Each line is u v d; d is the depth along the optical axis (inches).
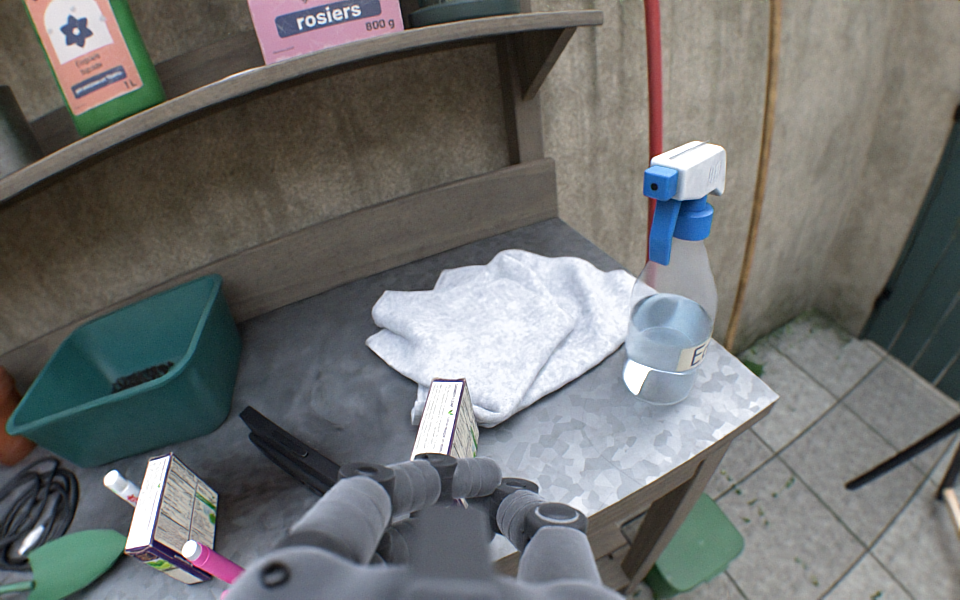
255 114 18.13
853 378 47.62
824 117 34.94
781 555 32.79
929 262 38.39
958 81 28.31
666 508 19.29
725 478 41.38
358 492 5.04
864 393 45.20
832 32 28.70
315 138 20.13
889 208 42.35
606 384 14.38
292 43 12.13
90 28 8.95
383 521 5.03
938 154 33.57
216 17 14.73
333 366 17.10
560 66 22.84
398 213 21.23
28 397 11.96
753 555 33.67
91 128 10.60
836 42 29.60
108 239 17.79
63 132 12.54
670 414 12.86
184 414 13.26
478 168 24.88
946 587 24.25
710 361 14.36
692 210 9.58
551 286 18.97
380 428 14.15
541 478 11.83
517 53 19.15
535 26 13.56
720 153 9.00
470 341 15.51
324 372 16.86
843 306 54.47
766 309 52.16
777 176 36.89
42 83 12.41
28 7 7.64
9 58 11.09
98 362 16.75
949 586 24.19
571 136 25.95
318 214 22.57
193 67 13.89
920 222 38.48
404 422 14.26
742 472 41.43
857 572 28.81
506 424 13.65
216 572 8.67
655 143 23.82
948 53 28.08
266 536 10.96
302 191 21.45
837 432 41.95
